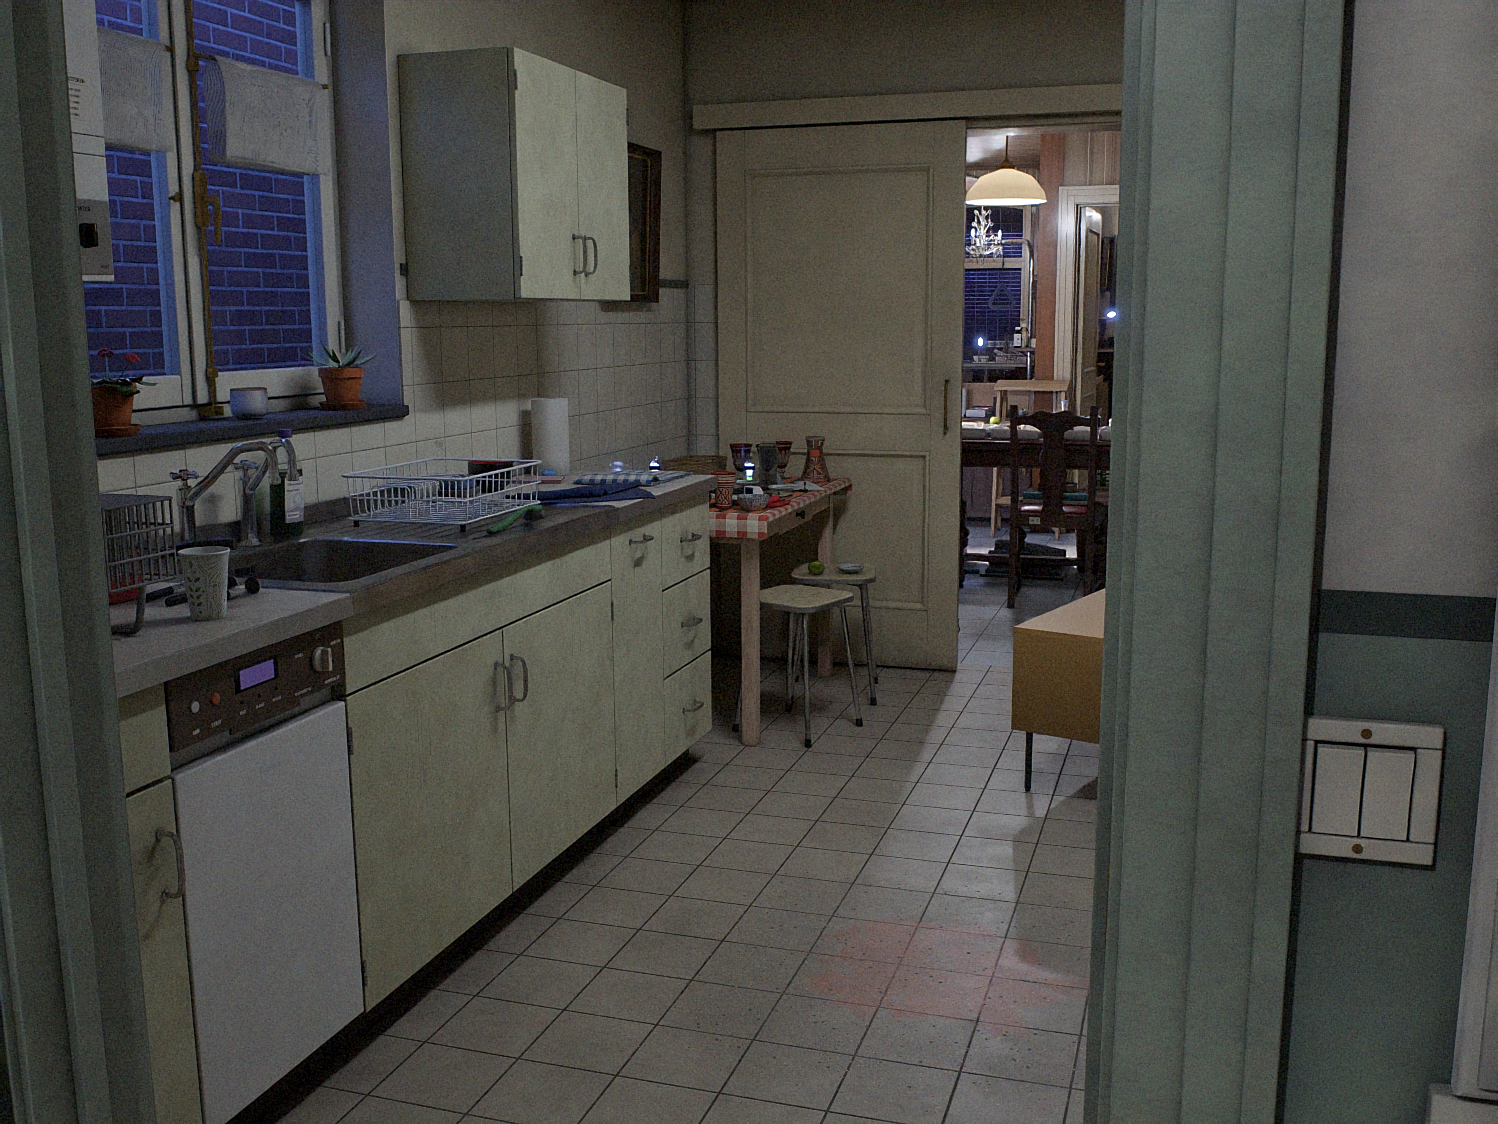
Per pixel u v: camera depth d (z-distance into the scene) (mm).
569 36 4517
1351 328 774
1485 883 768
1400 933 818
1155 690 828
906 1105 2476
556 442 4257
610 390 4966
